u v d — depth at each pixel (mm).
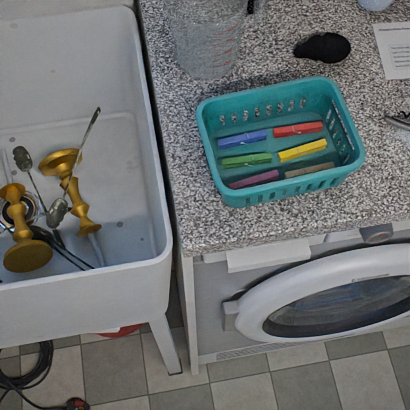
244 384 1717
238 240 955
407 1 1177
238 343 1605
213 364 1742
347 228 992
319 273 1176
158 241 1226
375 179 1001
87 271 969
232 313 1290
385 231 1069
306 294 1205
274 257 1078
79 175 1397
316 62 1109
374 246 1184
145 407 1689
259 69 1102
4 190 1341
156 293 1115
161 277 1052
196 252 965
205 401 1696
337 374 1731
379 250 1177
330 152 1019
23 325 1135
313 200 983
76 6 1220
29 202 1365
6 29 1216
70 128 1454
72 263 1285
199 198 984
